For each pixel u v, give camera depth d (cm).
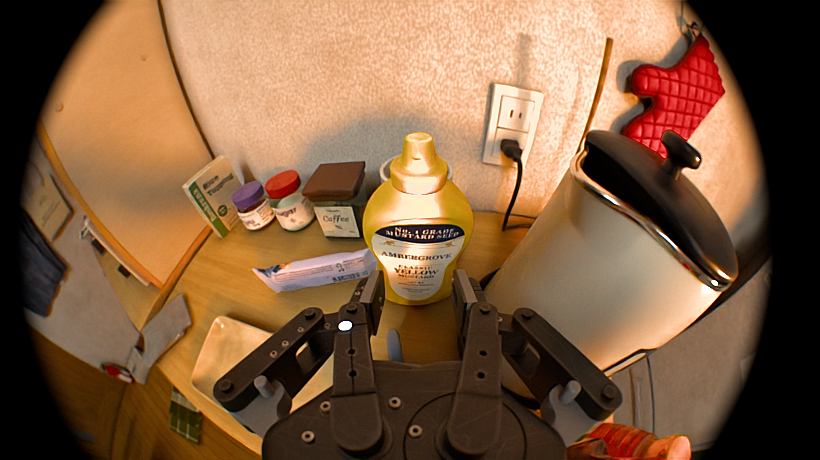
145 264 24.1
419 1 14.9
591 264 7.0
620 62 11.5
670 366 28.7
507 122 23.7
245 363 5.9
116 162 15.2
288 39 19.7
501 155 27.6
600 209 5.6
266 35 18.9
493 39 16.7
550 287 9.5
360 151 33.3
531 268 11.2
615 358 6.6
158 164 24.4
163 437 48.9
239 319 24.6
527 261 11.9
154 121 20.6
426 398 5.1
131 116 15.3
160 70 16.9
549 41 14.4
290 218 32.4
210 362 19.3
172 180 28.6
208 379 17.9
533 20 13.1
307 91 26.2
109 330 60.8
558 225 9.0
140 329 21.5
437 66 21.2
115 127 12.8
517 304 12.5
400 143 30.9
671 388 23.7
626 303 5.5
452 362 6.4
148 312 24.1
